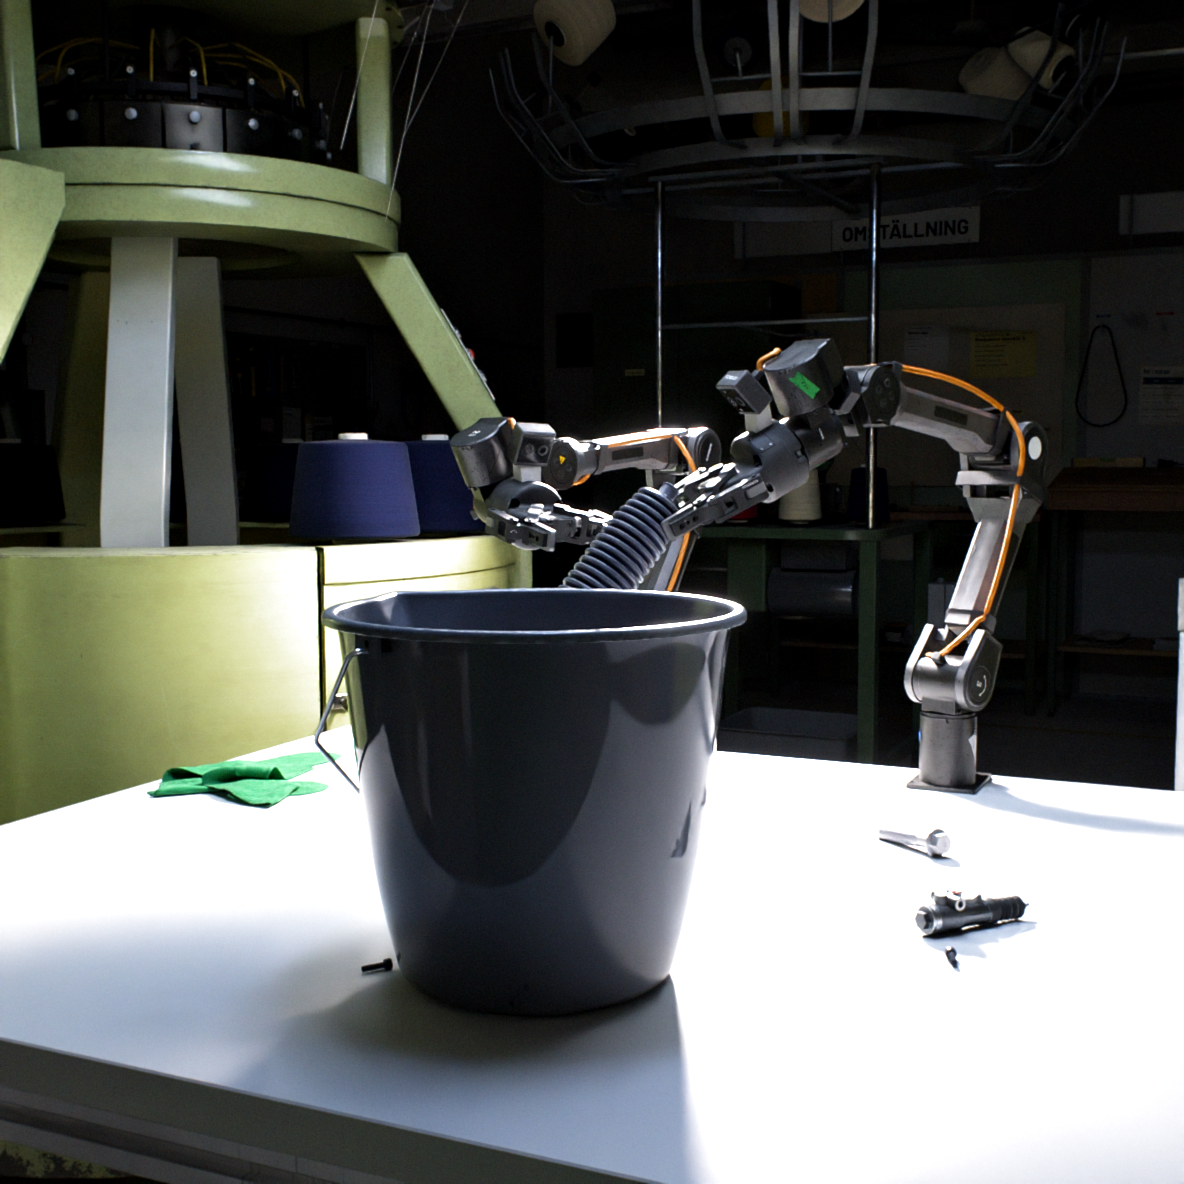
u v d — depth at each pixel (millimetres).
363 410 9144
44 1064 987
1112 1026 1016
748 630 7004
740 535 4460
